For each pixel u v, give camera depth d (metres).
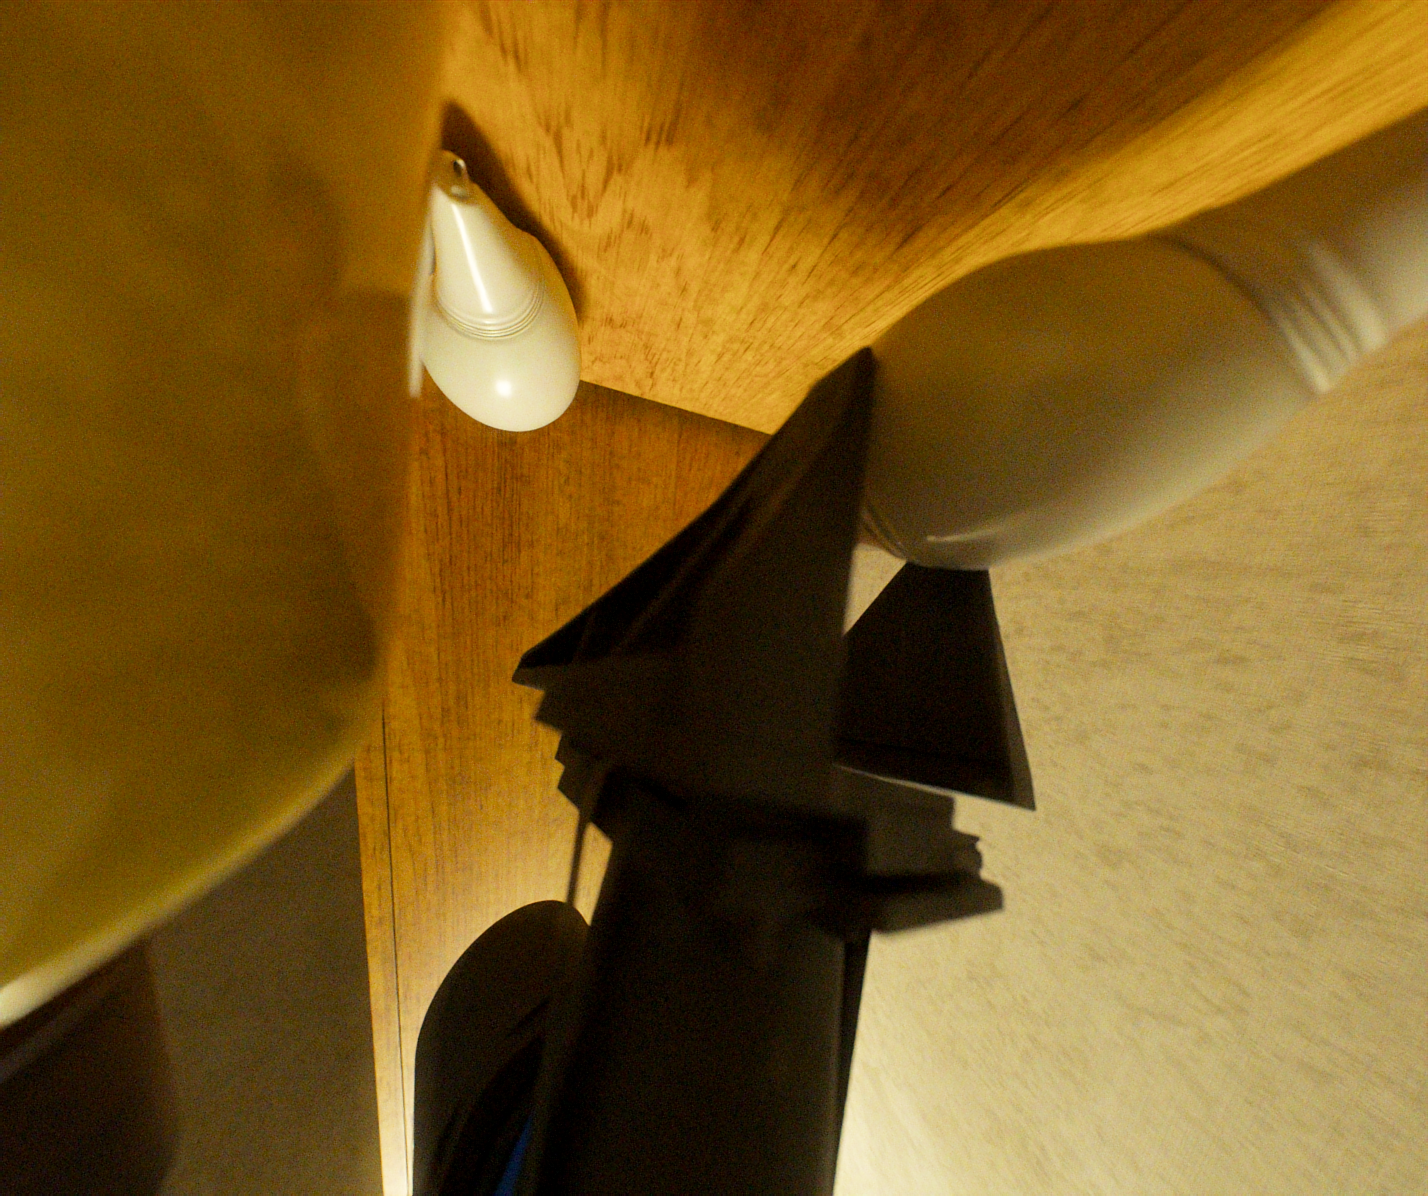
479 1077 0.080
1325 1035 0.118
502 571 0.254
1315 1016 0.120
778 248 0.120
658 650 0.050
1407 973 0.107
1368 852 0.113
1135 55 0.069
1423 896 0.106
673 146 0.093
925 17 0.067
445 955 0.288
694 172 0.099
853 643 0.117
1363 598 0.115
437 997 0.108
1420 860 0.106
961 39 0.069
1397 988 0.108
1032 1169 0.188
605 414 0.263
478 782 0.274
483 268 0.107
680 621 0.054
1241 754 0.134
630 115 0.087
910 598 0.107
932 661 0.096
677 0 0.068
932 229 0.108
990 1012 0.208
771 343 0.173
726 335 0.170
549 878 0.313
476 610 0.252
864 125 0.084
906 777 0.091
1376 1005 0.111
